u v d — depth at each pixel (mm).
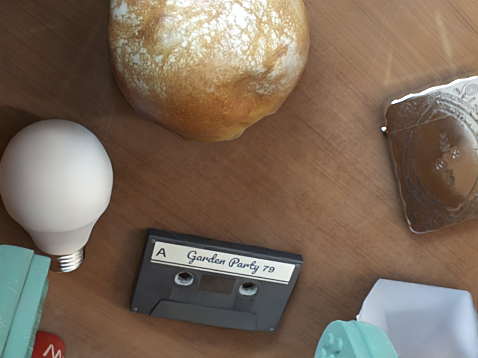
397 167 397
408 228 432
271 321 451
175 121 321
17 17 340
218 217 414
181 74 298
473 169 403
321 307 461
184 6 290
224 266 423
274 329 455
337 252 437
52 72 357
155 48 297
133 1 299
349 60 368
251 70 301
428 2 355
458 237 439
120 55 312
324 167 402
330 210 419
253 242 427
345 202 417
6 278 111
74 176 329
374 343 131
